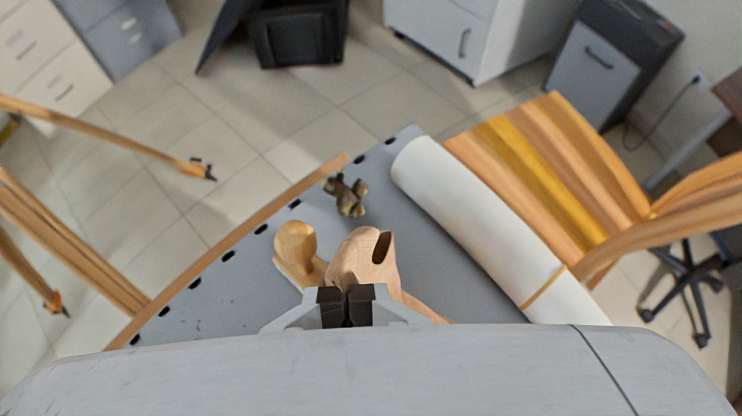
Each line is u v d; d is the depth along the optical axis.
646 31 0.662
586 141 0.735
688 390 0.066
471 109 1.227
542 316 0.263
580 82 1.027
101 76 1.277
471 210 0.259
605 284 1.151
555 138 0.744
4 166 1.412
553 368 0.074
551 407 0.066
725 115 0.634
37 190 1.365
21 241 1.349
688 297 1.121
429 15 1.006
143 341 0.323
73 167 1.353
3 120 1.383
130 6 1.043
